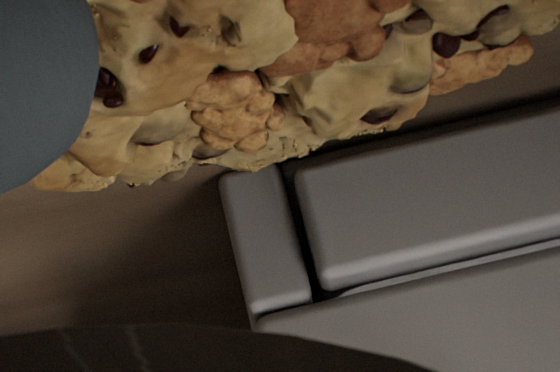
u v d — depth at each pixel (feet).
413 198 0.798
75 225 0.854
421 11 0.608
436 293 0.794
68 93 0.265
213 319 1.056
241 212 0.817
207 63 0.587
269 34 0.575
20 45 0.253
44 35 0.258
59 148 0.274
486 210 0.793
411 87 0.637
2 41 0.249
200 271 0.964
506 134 0.805
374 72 0.626
